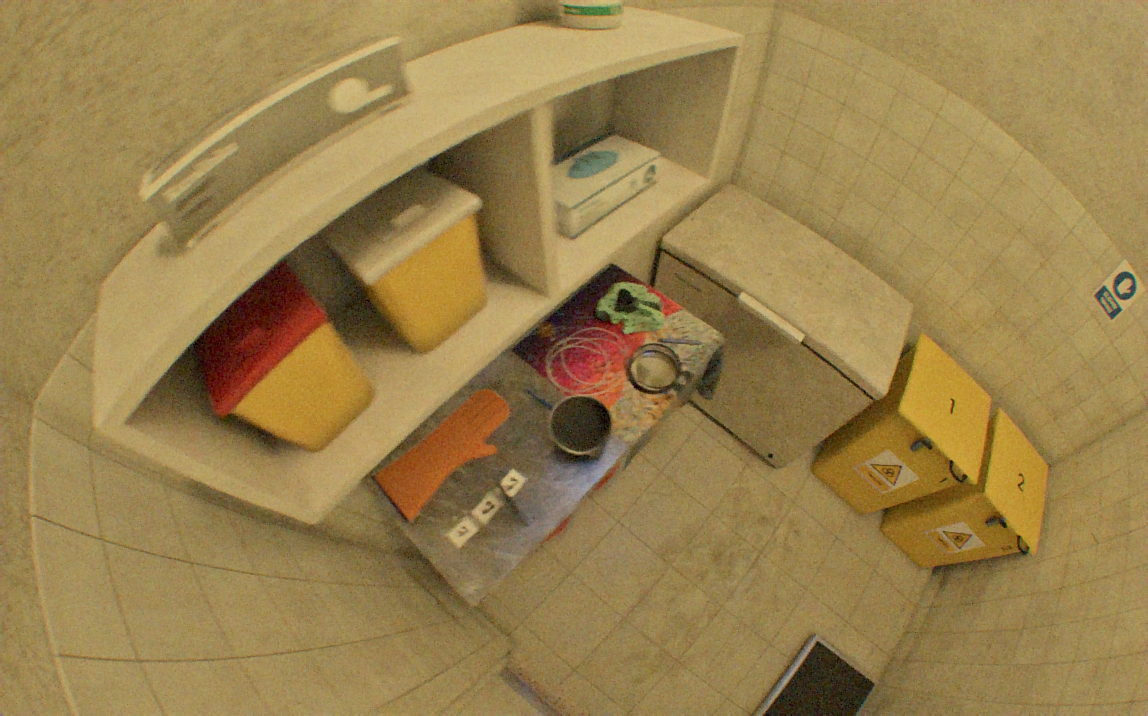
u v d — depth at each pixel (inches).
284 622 17.67
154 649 7.73
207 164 7.47
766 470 68.69
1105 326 19.34
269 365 12.32
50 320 7.23
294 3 8.75
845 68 32.39
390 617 31.31
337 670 18.12
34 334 6.58
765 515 64.84
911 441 43.42
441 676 28.31
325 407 16.37
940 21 18.18
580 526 65.64
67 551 6.18
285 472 16.77
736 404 64.03
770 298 45.11
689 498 67.13
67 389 8.95
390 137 10.24
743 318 49.87
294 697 13.03
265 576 19.67
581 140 28.32
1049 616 20.74
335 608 24.47
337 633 21.79
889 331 42.77
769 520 64.36
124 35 4.05
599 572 61.94
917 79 26.12
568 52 13.62
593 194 22.40
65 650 3.62
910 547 55.77
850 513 63.50
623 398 37.23
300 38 10.23
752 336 50.84
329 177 9.42
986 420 39.96
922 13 19.16
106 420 6.12
